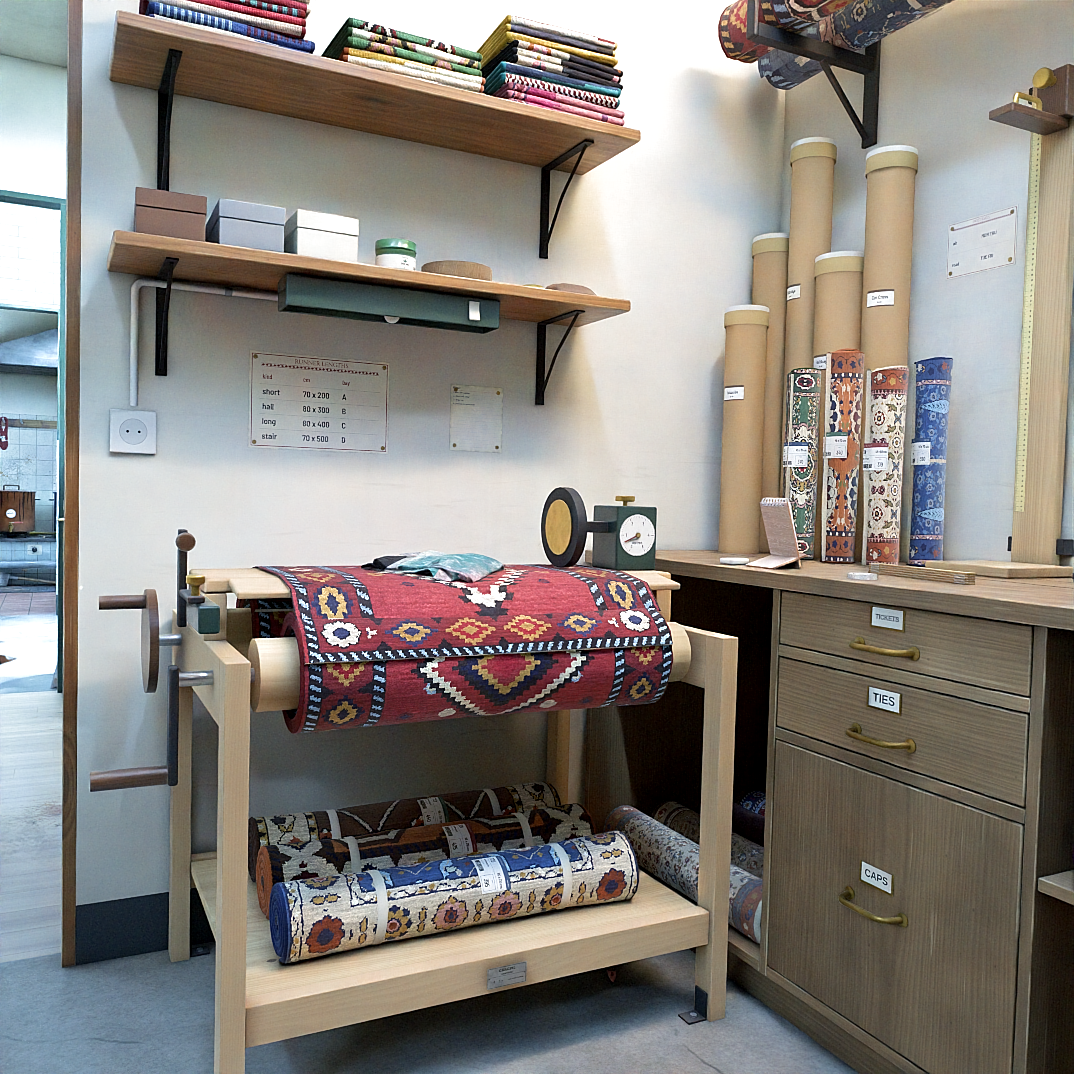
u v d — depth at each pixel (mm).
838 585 1581
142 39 1663
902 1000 1472
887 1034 1498
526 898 1676
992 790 1334
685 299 2454
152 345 1897
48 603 7731
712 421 2510
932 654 1427
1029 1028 1285
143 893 1938
